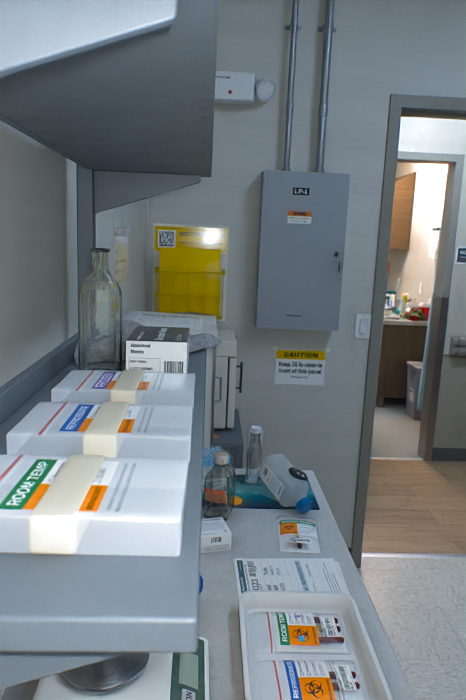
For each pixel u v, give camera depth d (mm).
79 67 401
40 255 916
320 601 1031
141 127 614
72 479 410
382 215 2469
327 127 2403
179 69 396
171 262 2426
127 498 387
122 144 734
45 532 357
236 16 2309
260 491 1519
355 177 2446
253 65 2346
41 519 355
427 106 2391
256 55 2339
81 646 306
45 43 271
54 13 269
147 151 786
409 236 6291
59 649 305
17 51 272
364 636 923
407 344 5469
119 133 655
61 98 496
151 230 2454
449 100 2390
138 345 784
